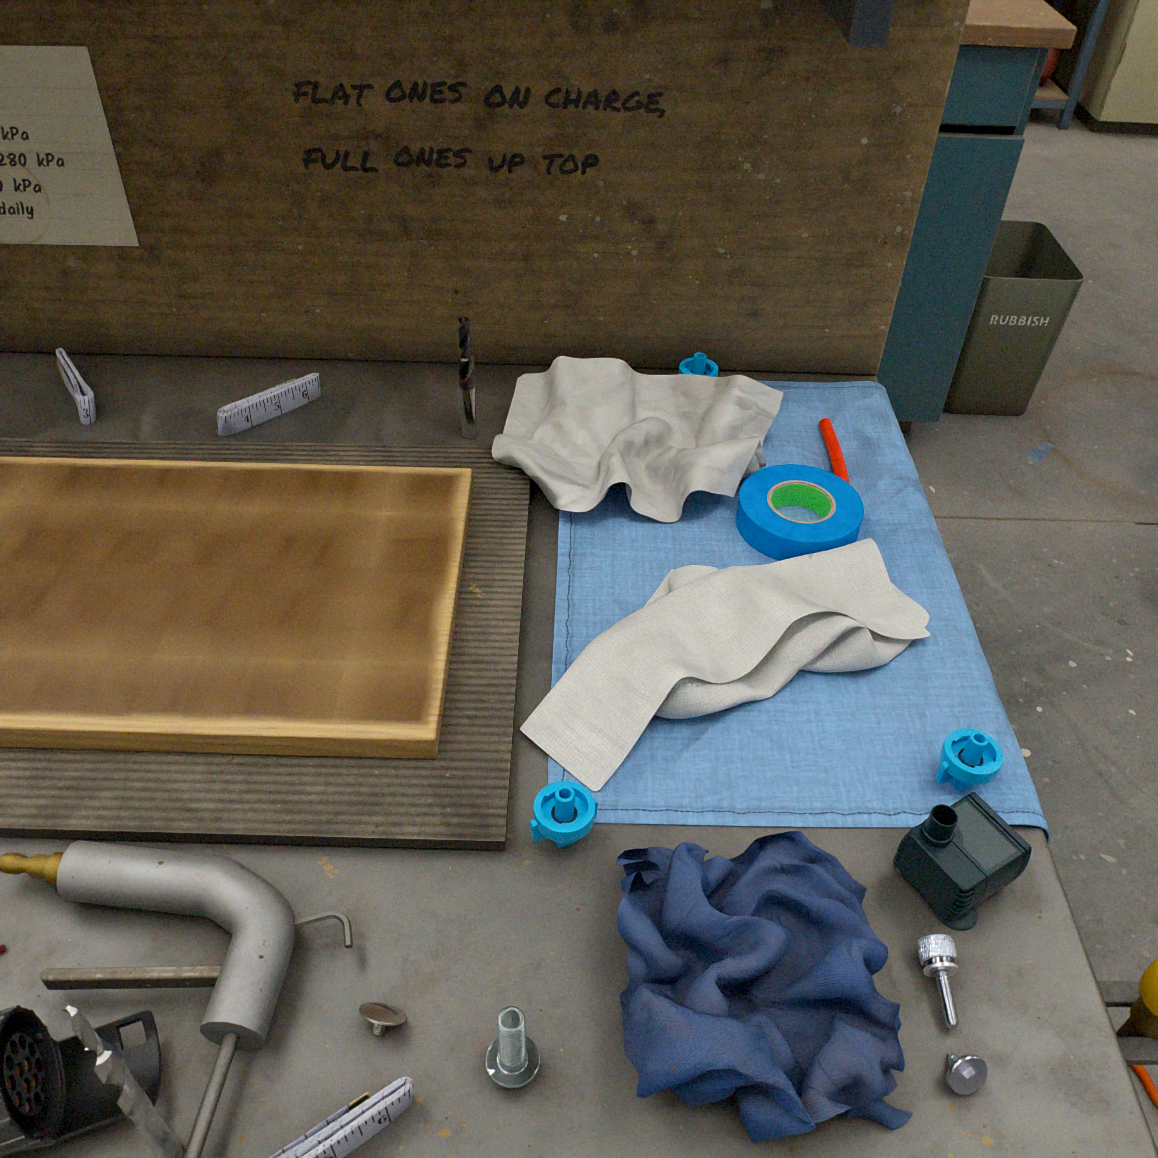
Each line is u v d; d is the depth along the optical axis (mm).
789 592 648
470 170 773
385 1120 436
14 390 841
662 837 549
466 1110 446
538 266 825
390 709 570
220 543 666
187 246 816
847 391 868
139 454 769
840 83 728
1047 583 2038
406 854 538
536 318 856
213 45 715
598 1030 473
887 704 620
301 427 813
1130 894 1538
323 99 738
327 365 880
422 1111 445
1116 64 3703
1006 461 2334
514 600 662
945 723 610
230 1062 443
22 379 853
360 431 811
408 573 650
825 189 780
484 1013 478
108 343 875
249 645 603
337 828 536
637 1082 457
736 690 605
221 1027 447
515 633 641
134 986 469
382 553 663
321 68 725
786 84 729
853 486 774
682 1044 414
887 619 663
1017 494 2246
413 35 710
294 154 766
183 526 677
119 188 783
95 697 570
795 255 817
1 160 769
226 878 493
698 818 558
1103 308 2880
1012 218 3305
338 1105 446
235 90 735
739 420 775
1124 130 3908
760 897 495
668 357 880
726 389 771
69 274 832
